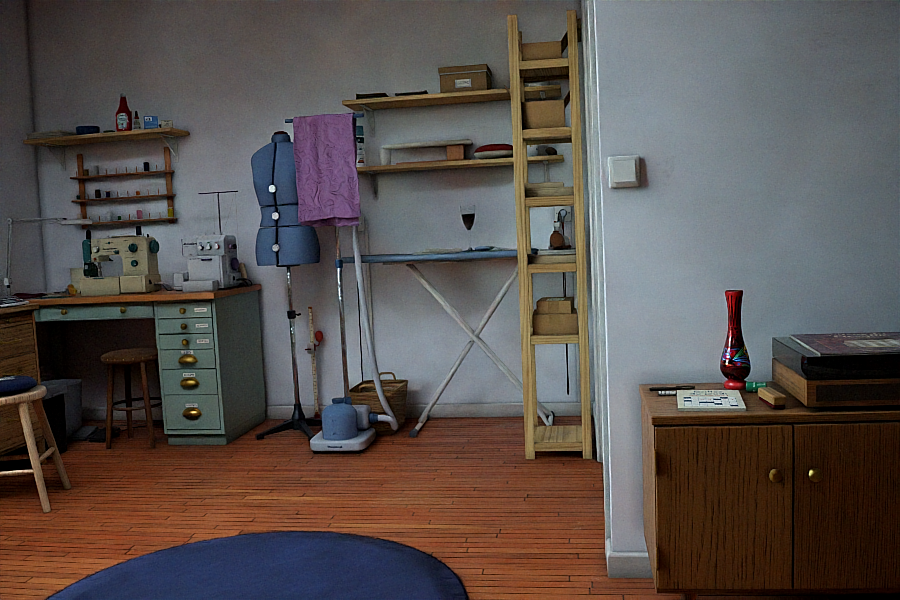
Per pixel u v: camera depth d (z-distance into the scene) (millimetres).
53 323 4573
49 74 4531
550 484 3123
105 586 2287
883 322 2102
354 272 4366
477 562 2415
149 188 4500
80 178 4512
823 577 1781
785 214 2115
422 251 4018
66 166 4565
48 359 4642
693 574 1824
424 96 3986
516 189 3385
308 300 4419
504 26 4132
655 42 2126
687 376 2191
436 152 4242
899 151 2058
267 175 3957
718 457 1793
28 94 4524
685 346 2185
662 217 2164
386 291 4349
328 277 4390
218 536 2721
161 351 3943
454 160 4120
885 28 2036
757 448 1778
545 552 2465
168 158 4456
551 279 4212
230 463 3625
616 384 2222
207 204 4456
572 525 2679
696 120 2128
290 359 4464
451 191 4249
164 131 4227
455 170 4236
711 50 2106
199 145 4433
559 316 3440
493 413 4307
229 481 3350
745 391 2028
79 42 4486
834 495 1762
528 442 3473
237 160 4408
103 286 4080
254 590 2231
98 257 4123
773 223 2122
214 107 4401
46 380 4616
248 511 2965
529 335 3431
